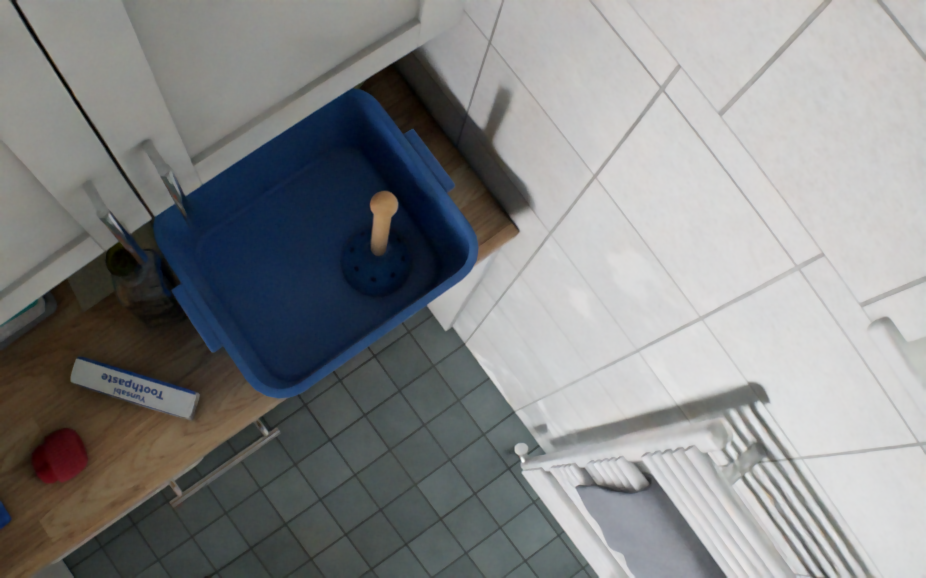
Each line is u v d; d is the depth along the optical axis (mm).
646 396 1382
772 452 1099
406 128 1444
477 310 1976
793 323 882
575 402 1745
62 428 1287
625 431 1580
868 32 569
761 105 725
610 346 1390
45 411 1289
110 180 819
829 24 598
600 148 1027
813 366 894
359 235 1358
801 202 755
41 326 1316
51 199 787
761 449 1115
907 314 708
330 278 1376
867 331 755
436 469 2219
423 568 2163
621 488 1408
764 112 727
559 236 1301
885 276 707
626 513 1388
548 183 1220
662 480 1205
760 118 737
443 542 2182
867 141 635
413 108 1453
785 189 765
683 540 1301
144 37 668
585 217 1182
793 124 702
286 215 1390
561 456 1705
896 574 978
